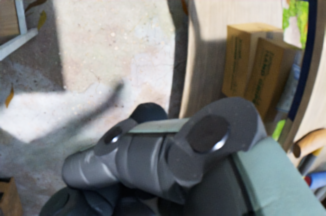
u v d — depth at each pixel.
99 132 1.110
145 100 0.972
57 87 1.072
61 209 0.055
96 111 1.066
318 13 0.067
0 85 1.161
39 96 1.121
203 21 0.582
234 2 0.513
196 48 0.624
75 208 0.053
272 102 0.331
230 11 0.531
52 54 1.013
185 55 0.836
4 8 0.805
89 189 0.059
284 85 0.301
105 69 0.971
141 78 0.938
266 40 0.359
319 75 0.076
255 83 0.419
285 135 0.144
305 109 0.098
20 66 1.083
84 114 1.091
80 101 1.068
